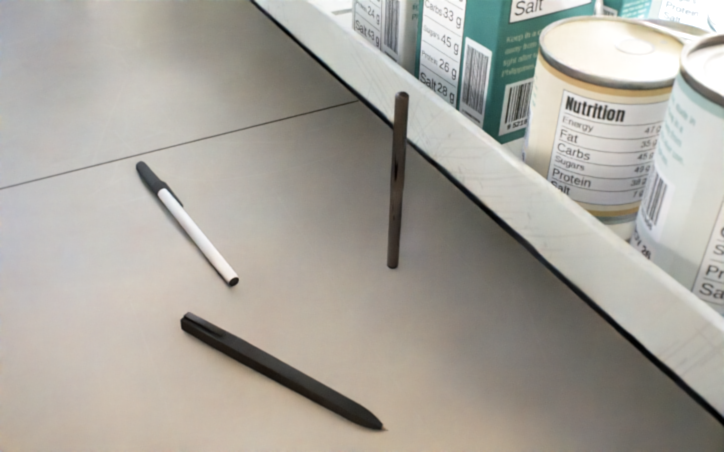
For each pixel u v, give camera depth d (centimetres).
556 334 45.1
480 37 43.4
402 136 43.8
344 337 44.6
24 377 41.9
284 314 46.0
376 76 50.1
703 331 31.5
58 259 49.6
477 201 43.7
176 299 46.9
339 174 57.7
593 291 36.9
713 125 30.5
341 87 68.4
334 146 60.7
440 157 45.9
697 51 33.9
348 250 50.8
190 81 68.9
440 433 39.5
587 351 44.1
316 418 40.1
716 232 32.3
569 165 39.5
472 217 53.8
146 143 60.7
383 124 63.5
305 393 40.9
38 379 41.9
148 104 65.5
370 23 53.8
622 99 36.7
